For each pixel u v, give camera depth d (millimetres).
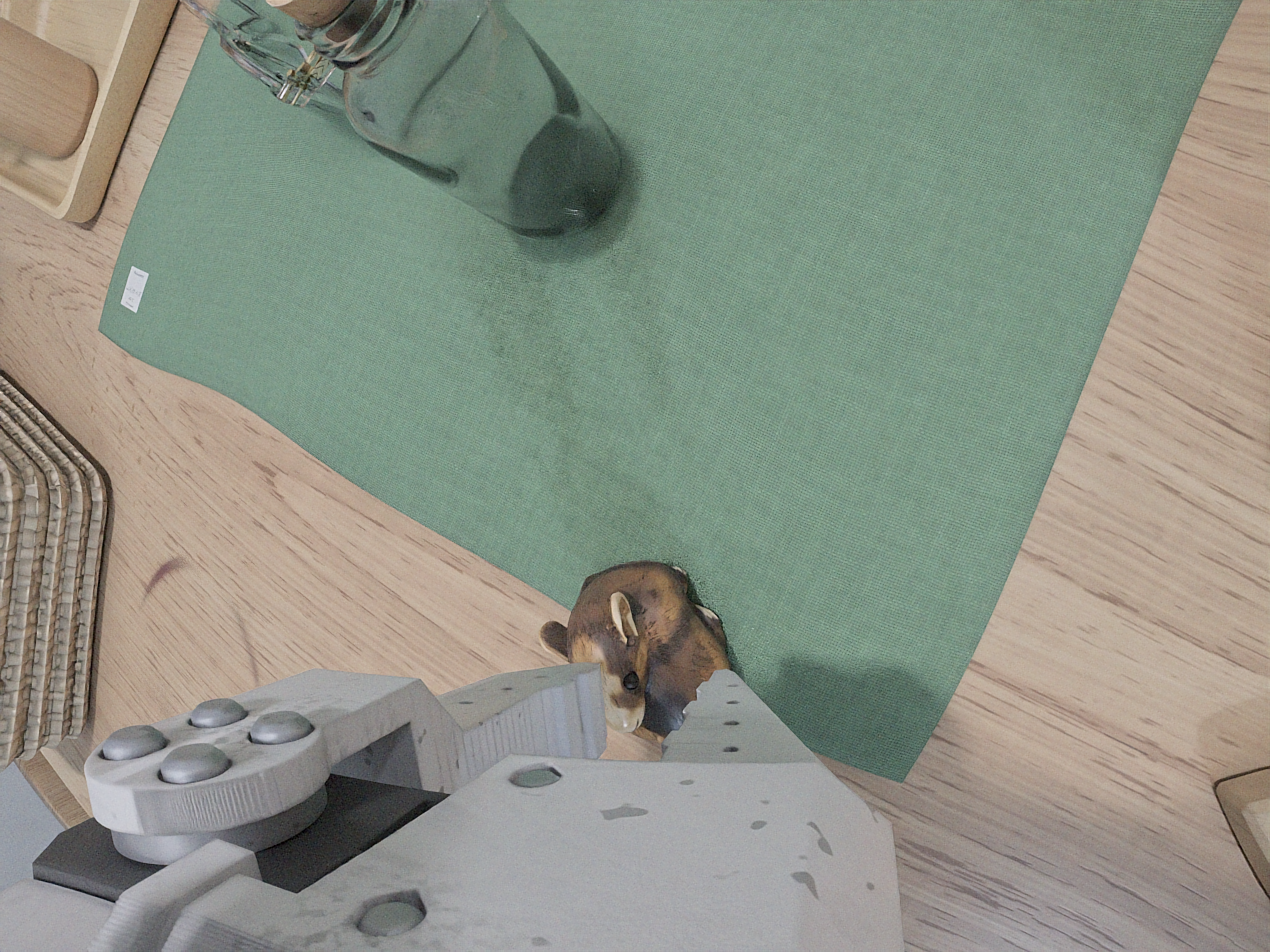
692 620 148
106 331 257
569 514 174
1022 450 137
